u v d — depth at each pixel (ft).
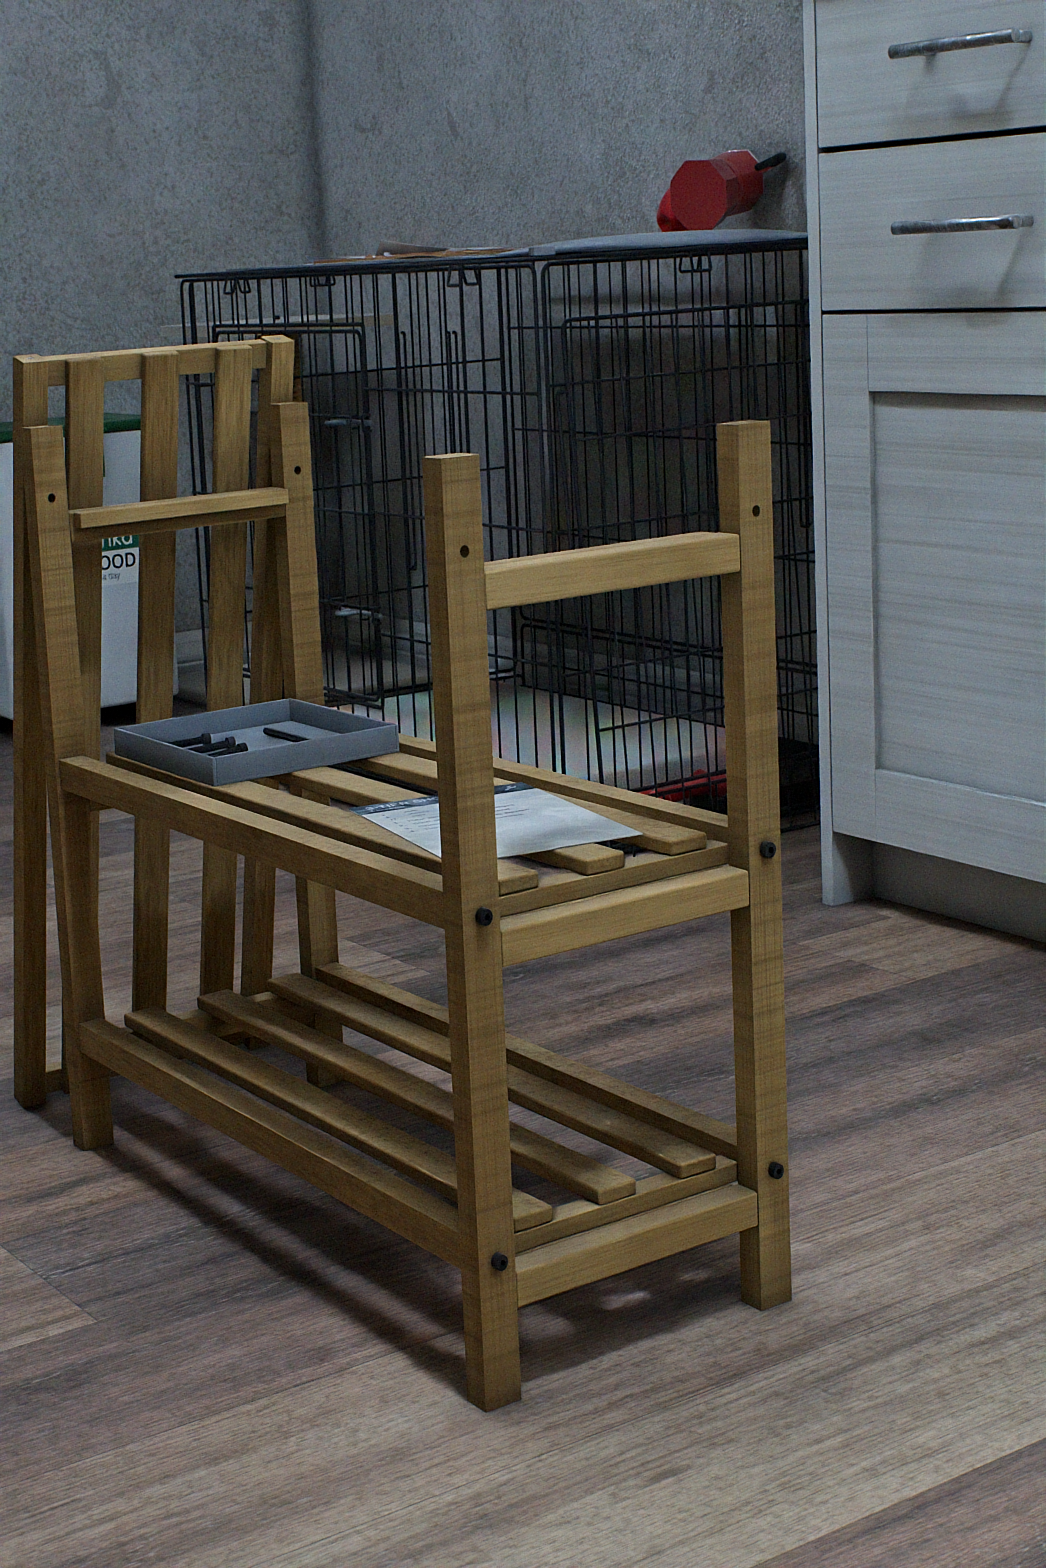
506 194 12.890
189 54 13.943
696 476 11.860
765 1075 5.525
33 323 13.605
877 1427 5.030
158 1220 6.340
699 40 11.423
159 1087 6.407
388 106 13.740
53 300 13.655
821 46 8.360
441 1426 5.143
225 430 6.948
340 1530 4.748
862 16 8.176
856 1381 5.235
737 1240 6.002
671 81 11.632
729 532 5.335
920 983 7.939
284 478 6.976
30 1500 4.934
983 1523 4.637
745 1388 5.233
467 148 13.138
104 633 13.075
